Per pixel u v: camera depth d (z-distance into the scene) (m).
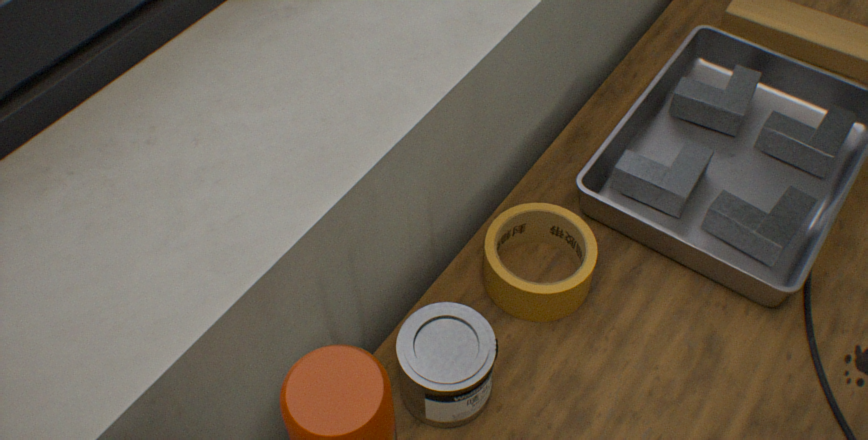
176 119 0.613
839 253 0.764
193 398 0.522
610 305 0.728
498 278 0.696
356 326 0.694
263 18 0.689
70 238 0.542
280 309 0.565
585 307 0.727
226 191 0.567
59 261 0.530
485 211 0.842
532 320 0.716
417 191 0.670
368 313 0.703
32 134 0.598
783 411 0.663
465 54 0.659
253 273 0.524
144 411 0.481
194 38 0.673
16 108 0.578
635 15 0.976
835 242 0.772
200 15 0.685
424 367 0.611
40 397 0.469
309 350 0.637
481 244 0.772
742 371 0.686
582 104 0.962
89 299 0.512
